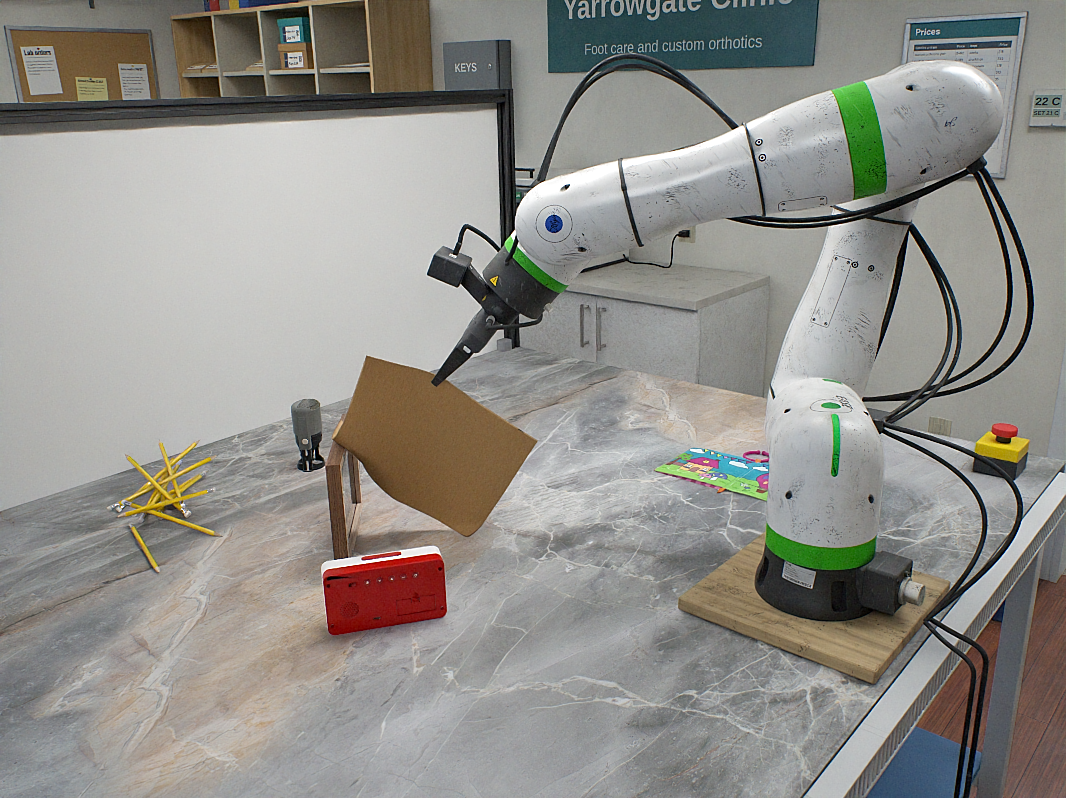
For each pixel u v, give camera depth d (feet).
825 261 4.129
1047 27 8.565
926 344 9.983
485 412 4.435
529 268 4.055
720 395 6.704
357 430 4.320
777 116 3.402
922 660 3.661
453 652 3.755
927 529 4.683
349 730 3.317
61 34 14.664
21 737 3.322
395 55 12.978
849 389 4.085
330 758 3.182
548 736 3.265
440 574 3.930
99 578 4.383
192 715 3.415
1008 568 4.323
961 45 9.015
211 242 5.751
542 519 4.872
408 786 3.048
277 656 3.754
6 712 3.457
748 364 10.884
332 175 6.338
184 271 5.652
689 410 6.416
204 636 3.902
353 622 3.885
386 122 6.603
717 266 11.358
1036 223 9.022
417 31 13.193
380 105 6.411
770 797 2.971
